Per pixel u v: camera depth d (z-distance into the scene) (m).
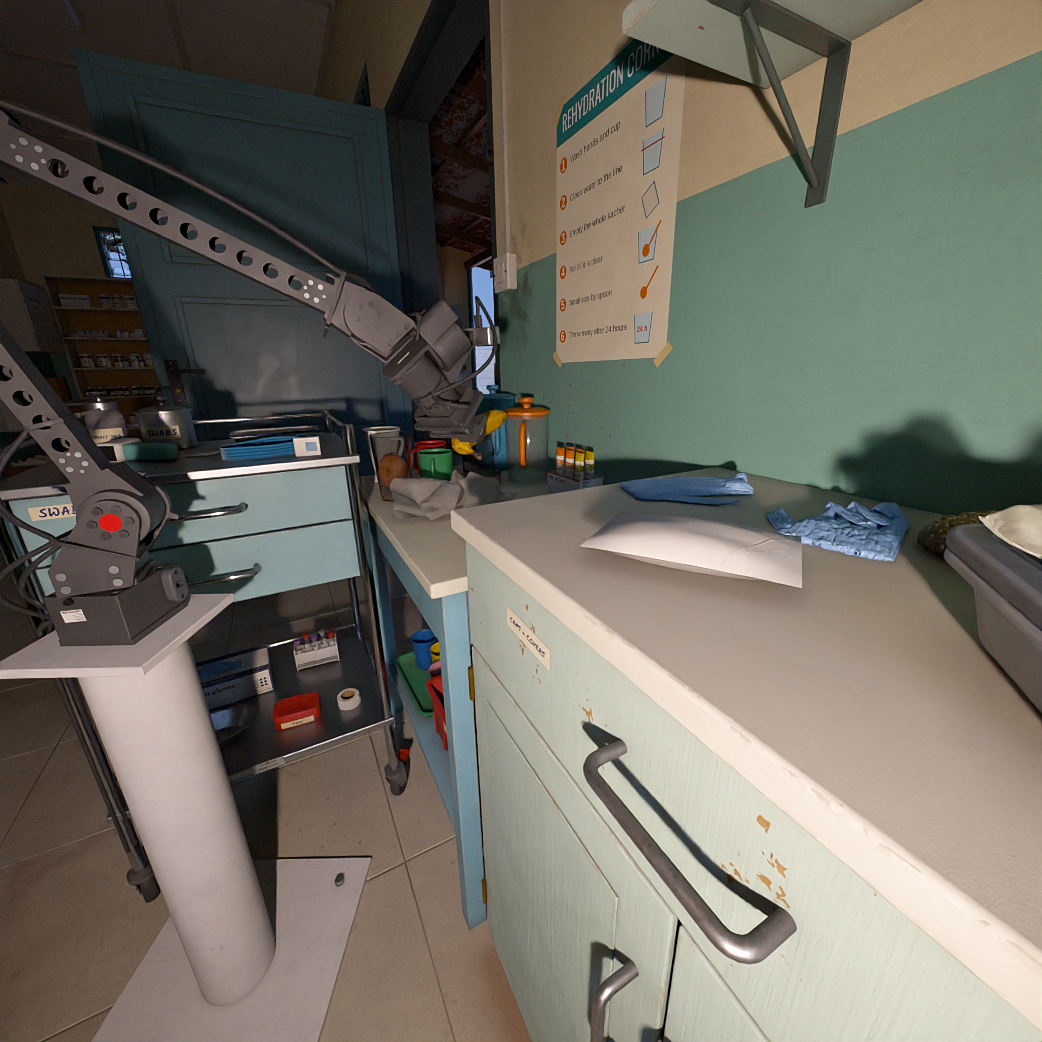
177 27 2.516
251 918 0.751
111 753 0.586
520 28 1.015
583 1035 0.466
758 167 0.606
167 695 0.590
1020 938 0.132
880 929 0.179
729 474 0.684
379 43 1.867
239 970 0.746
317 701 1.047
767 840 0.221
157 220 0.500
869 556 0.381
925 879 0.149
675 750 0.270
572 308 1.012
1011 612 0.196
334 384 2.106
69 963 0.821
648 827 0.308
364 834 1.039
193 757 0.630
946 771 0.185
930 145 0.455
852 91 0.503
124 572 0.537
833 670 0.247
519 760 0.500
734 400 0.695
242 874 0.728
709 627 0.289
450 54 1.574
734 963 0.255
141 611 0.561
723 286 0.680
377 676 1.002
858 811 0.169
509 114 1.110
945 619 0.293
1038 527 0.221
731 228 0.654
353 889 0.917
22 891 0.938
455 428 0.657
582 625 0.314
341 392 2.128
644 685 0.264
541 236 1.074
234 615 1.988
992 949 0.136
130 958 0.826
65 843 1.032
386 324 0.575
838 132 0.521
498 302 1.319
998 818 0.166
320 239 1.928
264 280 0.527
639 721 0.297
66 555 0.511
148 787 0.602
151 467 0.771
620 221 0.841
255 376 1.969
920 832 0.161
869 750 0.196
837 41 0.487
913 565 0.370
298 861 0.972
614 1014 0.401
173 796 0.619
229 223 1.790
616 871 0.356
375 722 1.029
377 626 0.965
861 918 0.185
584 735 0.366
